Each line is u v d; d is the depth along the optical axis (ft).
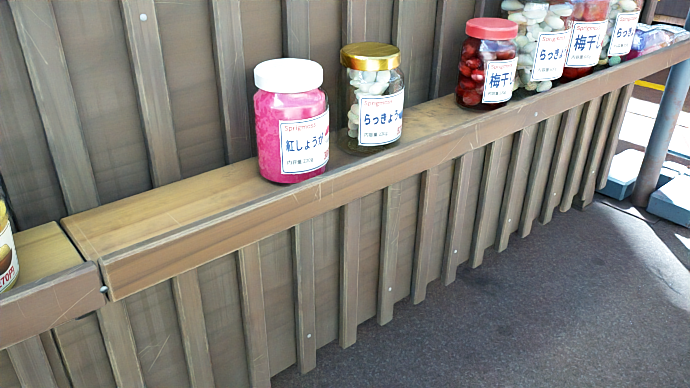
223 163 1.933
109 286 1.300
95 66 1.523
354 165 1.722
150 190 1.714
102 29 1.497
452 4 2.321
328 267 2.548
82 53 1.487
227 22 1.676
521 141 3.181
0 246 1.212
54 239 1.473
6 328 1.173
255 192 1.710
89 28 1.474
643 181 4.520
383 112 1.847
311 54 2.000
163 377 2.141
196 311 2.051
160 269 1.377
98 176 1.652
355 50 1.840
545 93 2.347
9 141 1.453
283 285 2.392
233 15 1.680
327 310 2.674
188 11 1.636
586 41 2.533
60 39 1.438
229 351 2.331
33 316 1.203
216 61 1.732
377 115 1.846
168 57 1.651
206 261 1.464
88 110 1.557
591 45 2.550
